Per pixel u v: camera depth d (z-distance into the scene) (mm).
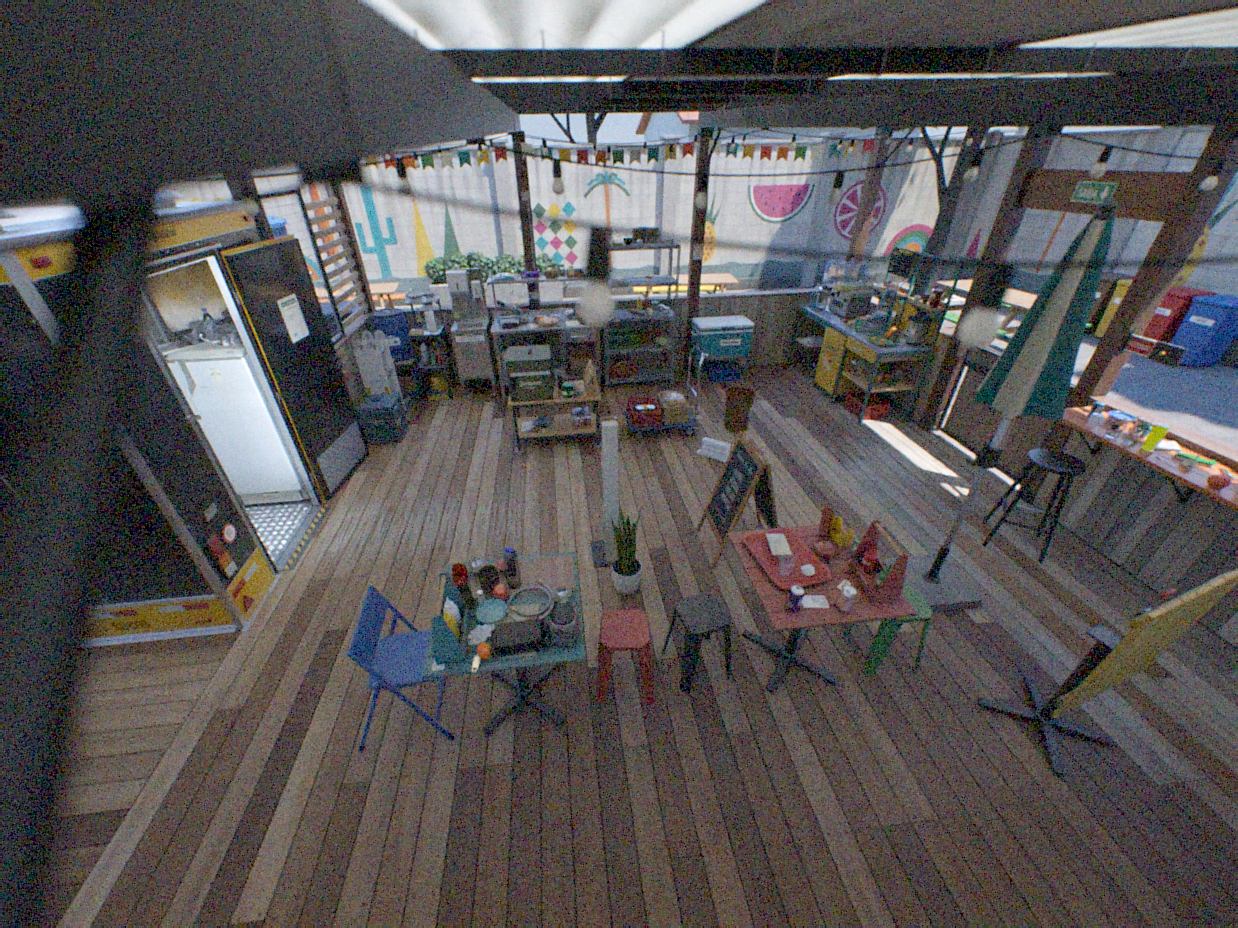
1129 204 3359
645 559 3724
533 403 4838
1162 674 2837
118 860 2172
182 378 3669
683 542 3878
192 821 2296
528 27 1185
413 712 2728
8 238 2011
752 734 2590
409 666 2436
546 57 1347
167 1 235
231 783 2433
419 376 6065
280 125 329
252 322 3548
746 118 4324
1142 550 3411
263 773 2470
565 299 10534
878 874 2079
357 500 4440
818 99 3453
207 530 2999
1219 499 2686
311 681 2903
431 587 3521
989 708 2666
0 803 160
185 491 2850
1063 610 3241
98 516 194
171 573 2952
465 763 2493
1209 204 2974
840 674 2876
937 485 4468
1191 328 6572
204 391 3739
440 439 5378
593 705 2743
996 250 4328
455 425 5653
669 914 1983
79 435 195
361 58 497
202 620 3160
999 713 2660
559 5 998
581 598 3408
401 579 3594
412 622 3259
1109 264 637
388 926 1968
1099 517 3670
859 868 2098
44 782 168
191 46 249
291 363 3914
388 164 5237
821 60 1421
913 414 5514
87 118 188
